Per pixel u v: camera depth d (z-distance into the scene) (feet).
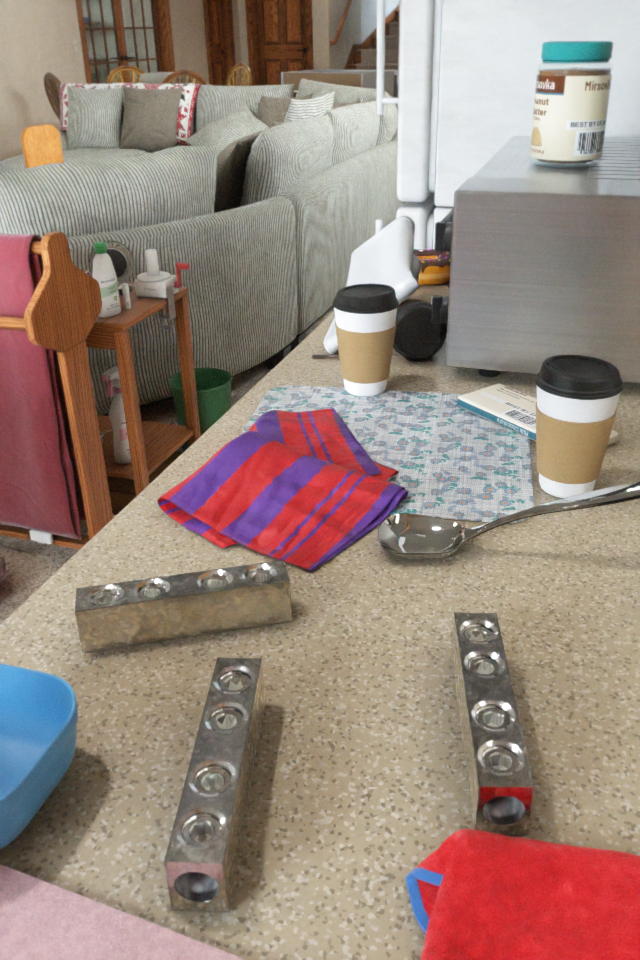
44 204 8.563
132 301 7.695
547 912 1.216
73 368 6.454
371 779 1.460
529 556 2.059
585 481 2.254
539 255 2.782
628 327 2.802
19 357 6.497
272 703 1.627
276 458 2.345
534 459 2.513
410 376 3.119
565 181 2.881
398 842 1.347
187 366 8.377
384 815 1.393
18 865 1.321
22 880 1.285
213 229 9.497
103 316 7.261
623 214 2.652
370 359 2.844
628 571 1.997
